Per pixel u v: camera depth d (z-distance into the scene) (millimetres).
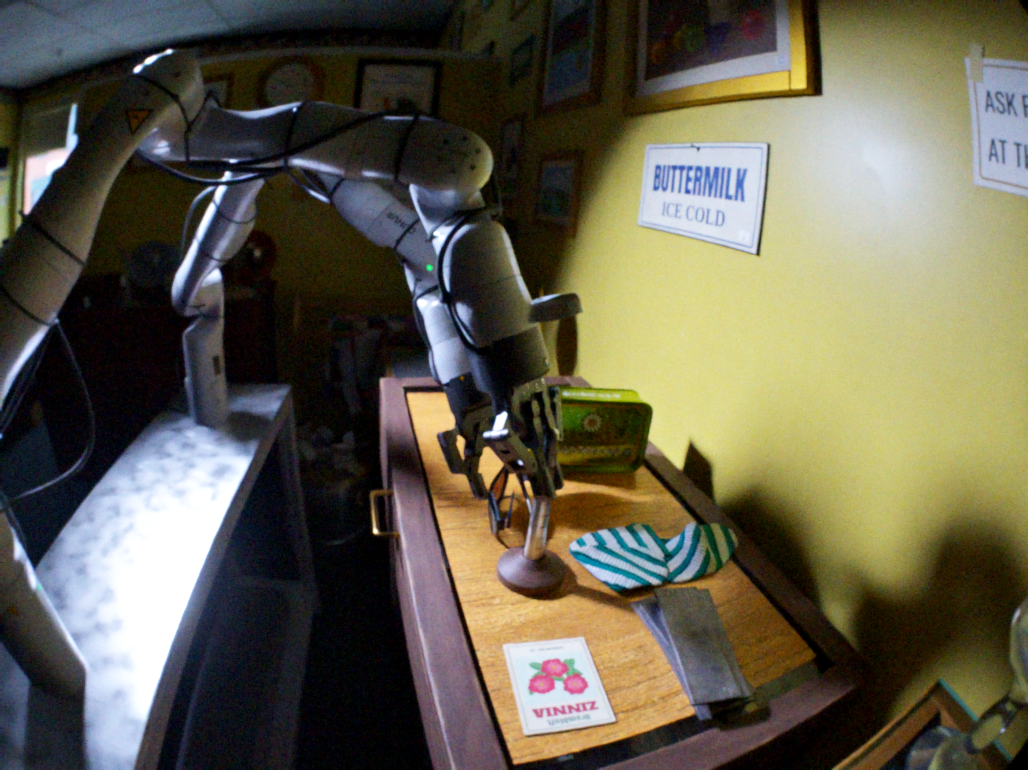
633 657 449
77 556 518
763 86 563
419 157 417
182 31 3075
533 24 1542
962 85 264
